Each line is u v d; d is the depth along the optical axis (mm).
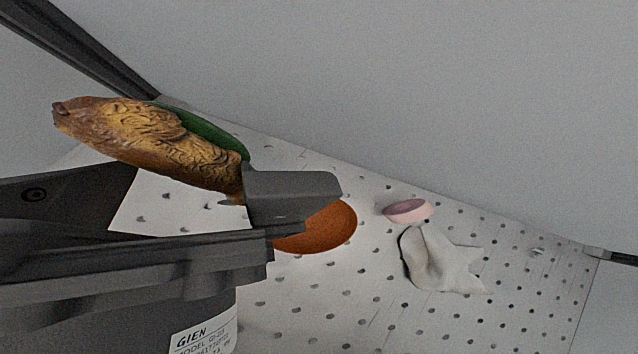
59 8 136
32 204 69
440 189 327
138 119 95
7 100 170
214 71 160
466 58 85
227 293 57
